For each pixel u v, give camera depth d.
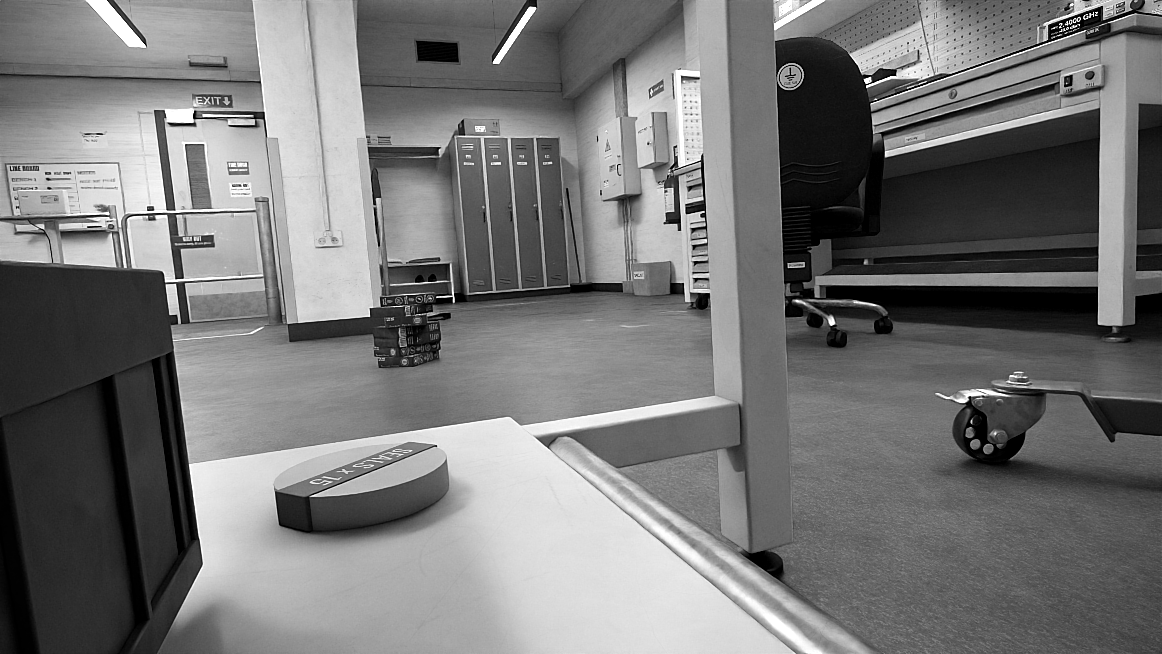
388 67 6.883
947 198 2.968
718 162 0.557
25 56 5.771
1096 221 2.387
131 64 6.061
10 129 5.769
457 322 4.031
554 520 0.278
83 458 0.152
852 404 1.214
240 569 0.250
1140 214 2.251
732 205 0.544
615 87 6.383
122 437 0.171
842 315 2.868
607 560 0.237
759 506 0.570
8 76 5.737
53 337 0.137
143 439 0.195
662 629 0.190
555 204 7.186
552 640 0.188
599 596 0.211
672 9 5.103
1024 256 2.746
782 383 0.570
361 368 2.187
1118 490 0.725
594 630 0.192
